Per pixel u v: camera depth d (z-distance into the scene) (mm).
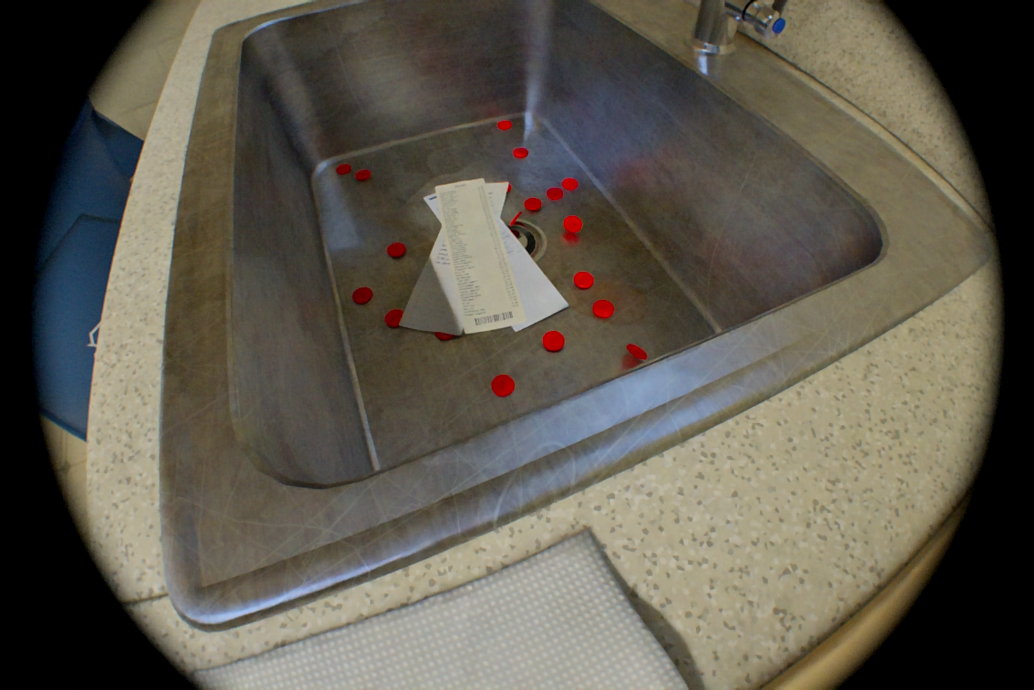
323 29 484
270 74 482
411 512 158
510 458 171
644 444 172
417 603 140
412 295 465
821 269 313
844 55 337
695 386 189
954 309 218
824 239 306
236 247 247
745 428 180
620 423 179
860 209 272
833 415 183
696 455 174
